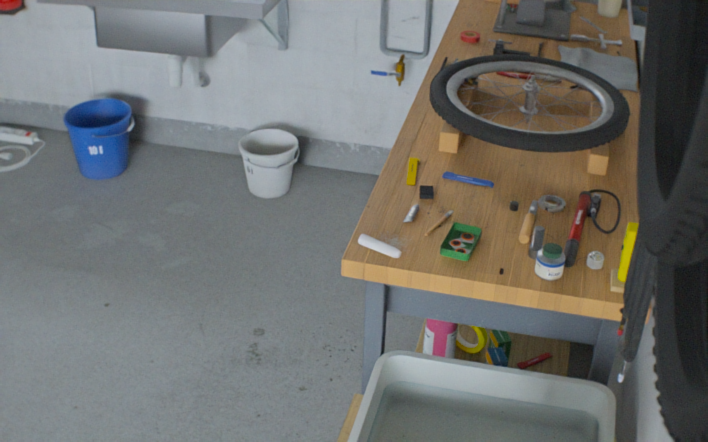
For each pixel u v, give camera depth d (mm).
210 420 2559
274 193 3573
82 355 2767
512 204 1896
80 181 3664
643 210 712
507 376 1732
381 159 3717
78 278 3106
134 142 3955
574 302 1664
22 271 3126
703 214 527
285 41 3501
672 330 820
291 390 2679
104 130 3519
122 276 3126
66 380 2666
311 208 3532
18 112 4054
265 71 3633
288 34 3521
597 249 1790
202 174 3732
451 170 2040
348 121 3661
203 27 3072
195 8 2991
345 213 3508
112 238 3322
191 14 3055
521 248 1787
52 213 3454
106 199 3551
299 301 3042
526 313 1805
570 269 1730
